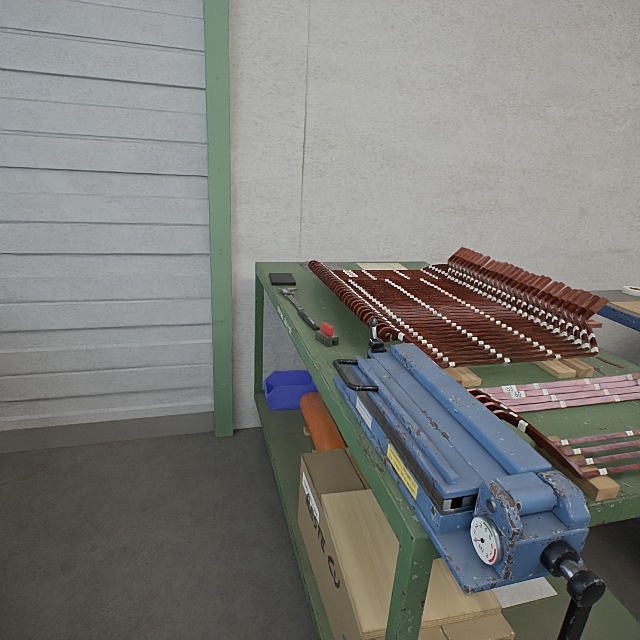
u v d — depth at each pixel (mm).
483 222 2329
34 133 1690
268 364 2271
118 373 2087
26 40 1582
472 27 1975
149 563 1570
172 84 1746
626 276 2725
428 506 590
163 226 1924
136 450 2143
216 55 1701
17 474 1943
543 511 549
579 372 1058
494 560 514
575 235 2516
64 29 1600
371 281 1574
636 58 2240
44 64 1619
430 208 2221
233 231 1995
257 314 2027
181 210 1914
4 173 1715
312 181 2020
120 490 1891
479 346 1070
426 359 866
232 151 1880
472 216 2300
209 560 1596
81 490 1877
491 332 1161
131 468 2022
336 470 1274
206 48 1684
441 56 1982
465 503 565
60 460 2044
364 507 1116
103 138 1755
